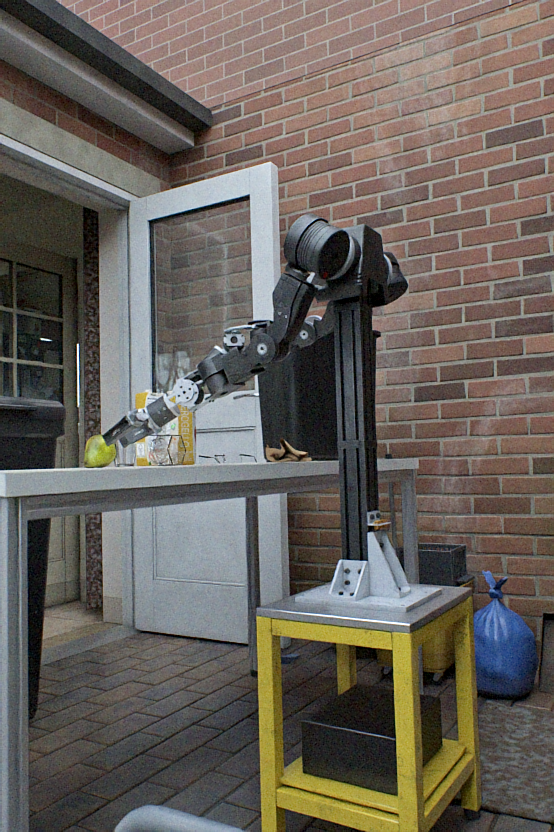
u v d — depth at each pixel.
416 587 1.464
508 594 2.615
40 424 2.025
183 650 2.812
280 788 1.319
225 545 2.920
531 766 1.667
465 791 1.451
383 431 2.892
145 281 3.187
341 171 3.039
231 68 3.362
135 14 3.696
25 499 0.970
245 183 2.929
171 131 3.306
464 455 2.718
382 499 2.881
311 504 3.048
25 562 0.964
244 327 1.745
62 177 2.978
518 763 1.681
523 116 2.656
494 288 2.685
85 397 3.559
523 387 2.616
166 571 3.072
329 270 1.336
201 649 2.820
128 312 3.308
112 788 1.630
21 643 0.952
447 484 2.746
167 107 3.208
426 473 2.791
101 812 1.519
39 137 2.803
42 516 0.993
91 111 3.081
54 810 1.533
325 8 3.113
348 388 1.434
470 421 2.711
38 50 2.625
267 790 1.322
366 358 1.443
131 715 2.102
